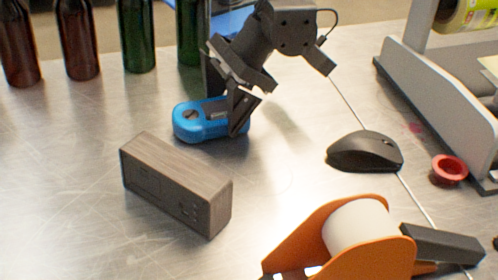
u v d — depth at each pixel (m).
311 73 0.981
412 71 0.892
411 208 0.749
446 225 0.729
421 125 0.883
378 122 0.885
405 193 0.769
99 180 0.765
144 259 0.670
